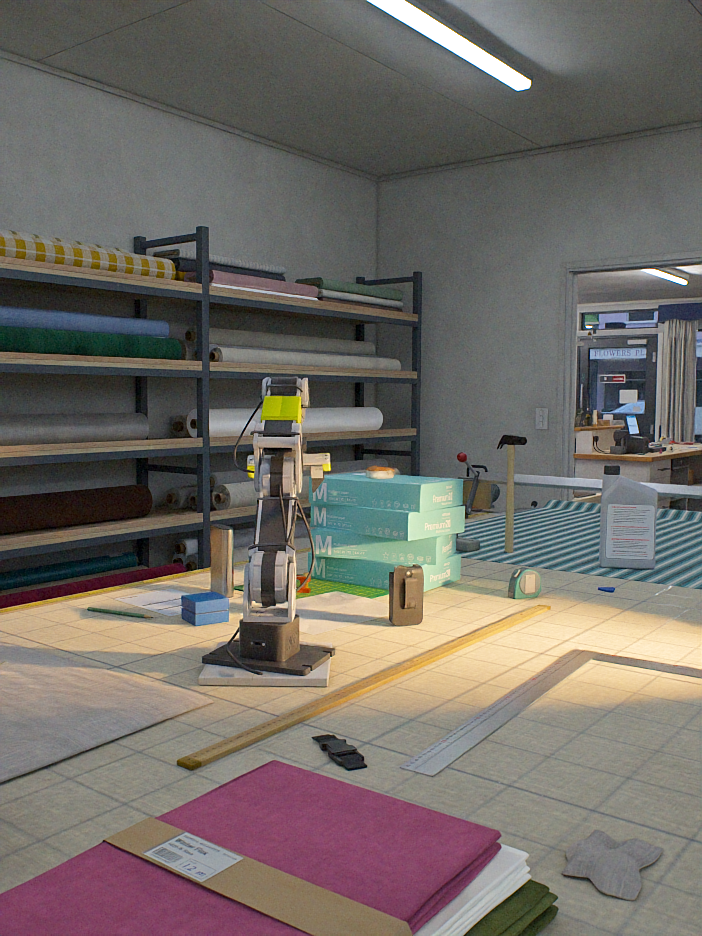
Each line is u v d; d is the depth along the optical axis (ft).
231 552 6.245
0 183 11.576
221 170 14.677
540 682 4.430
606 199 15.221
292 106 13.680
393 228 17.936
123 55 11.633
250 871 2.216
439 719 3.930
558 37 10.943
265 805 2.587
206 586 6.634
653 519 7.346
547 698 4.213
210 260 13.657
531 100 13.300
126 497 12.350
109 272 11.219
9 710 3.935
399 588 5.493
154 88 12.897
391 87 12.800
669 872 2.659
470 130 14.843
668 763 3.463
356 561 6.673
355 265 17.677
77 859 2.272
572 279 15.843
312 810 2.553
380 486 6.516
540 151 15.852
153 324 12.223
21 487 12.064
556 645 5.120
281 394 5.359
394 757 3.510
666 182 14.586
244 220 15.162
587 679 4.502
